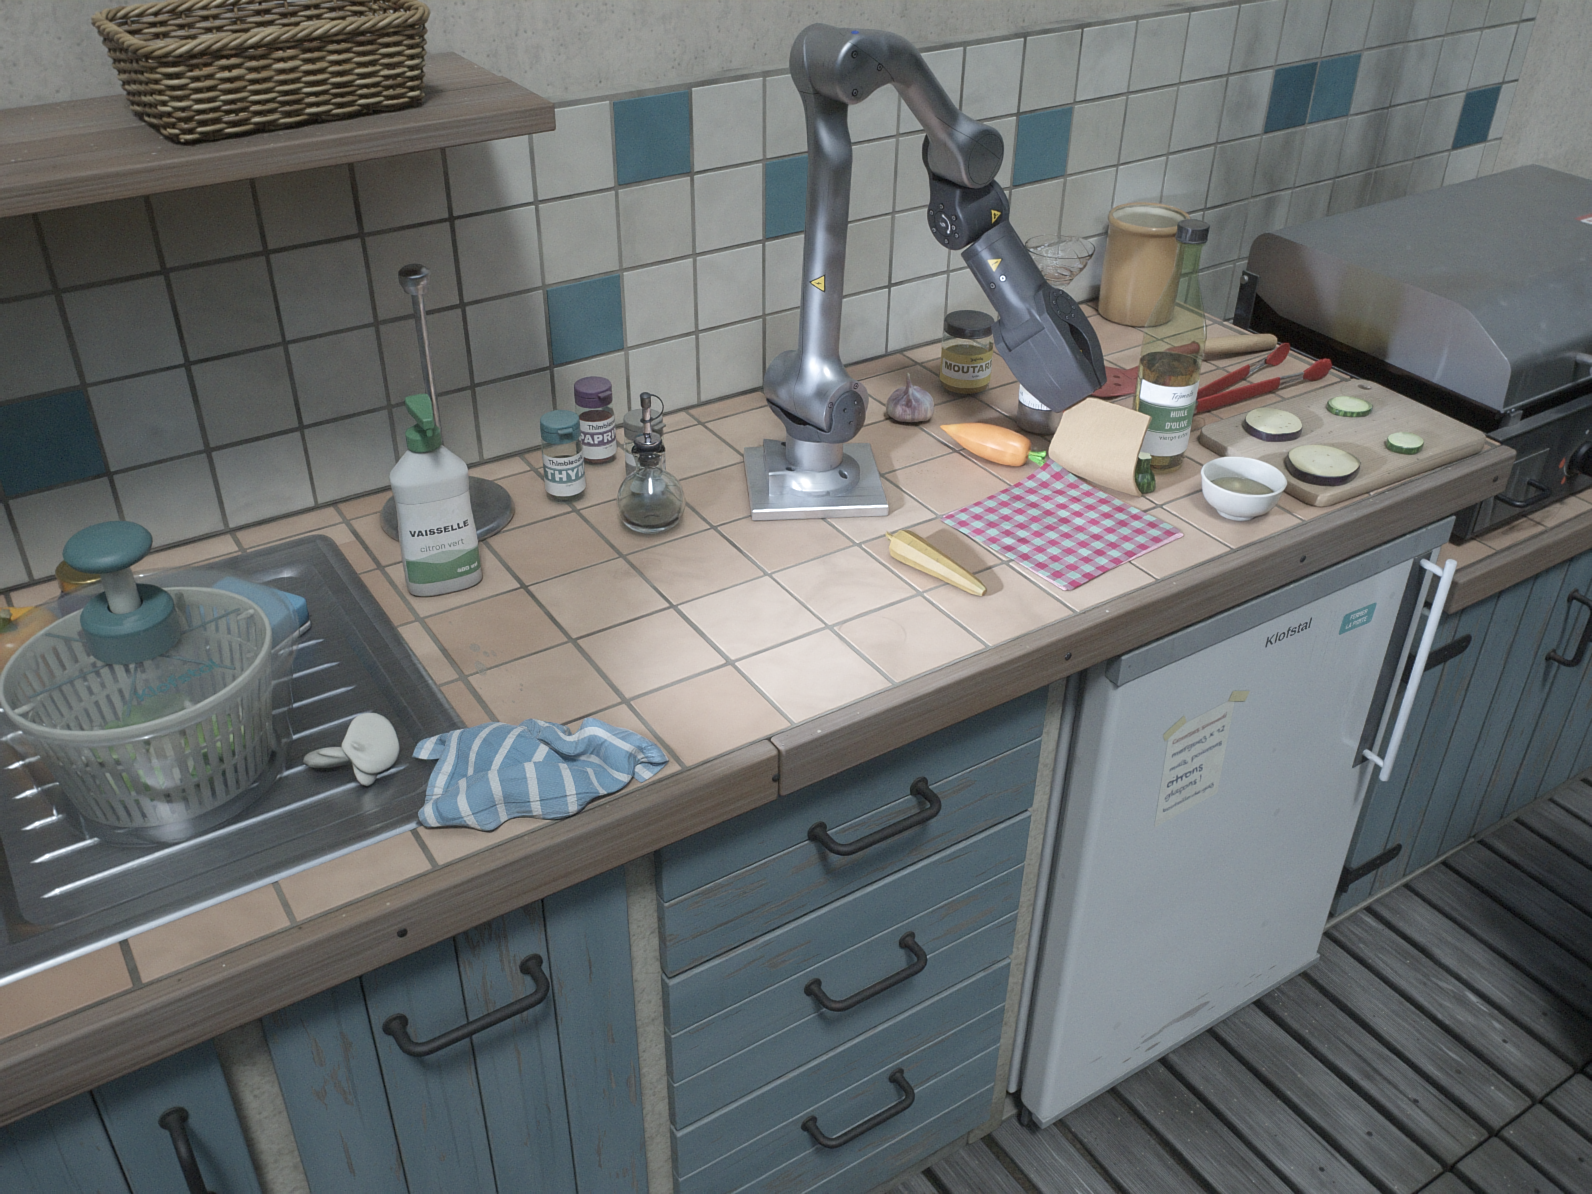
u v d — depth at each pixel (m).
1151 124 2.023
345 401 1.560
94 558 1.078
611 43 1.562
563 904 1.256
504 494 1.605
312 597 1.459
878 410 1.816
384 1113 1.258
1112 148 2.004
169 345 1.430
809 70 1.389
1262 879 1.927
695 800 1.227
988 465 1.696
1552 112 2.596
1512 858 2.432
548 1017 1.317
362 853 1.145
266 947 1.061
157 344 1.423
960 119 1.518
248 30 1.305
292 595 1.400
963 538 1.556
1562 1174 1.925
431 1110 1.290
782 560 1.517
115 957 1.053
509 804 1.172
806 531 1.567
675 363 1.773
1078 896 1.688
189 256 1.399
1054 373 1.597
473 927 1.155
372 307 1.527
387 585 1.471
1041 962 1.802
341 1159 1.256
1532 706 2.243
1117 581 1.487
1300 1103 2.016
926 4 1.758
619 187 1.619
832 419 1.546
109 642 1.111
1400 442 1.693
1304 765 1.834
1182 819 1.726
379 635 1.393
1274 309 2.073
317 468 1.579
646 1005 1.421
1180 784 1.682
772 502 1.591
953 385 1.841
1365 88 2.238
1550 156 2.660
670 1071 1.472
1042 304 1.574
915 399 1.761
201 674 1.116
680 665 1.359
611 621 1.420
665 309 1.728
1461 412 2.001
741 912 1.399
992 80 1.833
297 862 1.131
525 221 1.575
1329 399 1.812
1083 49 1.890
